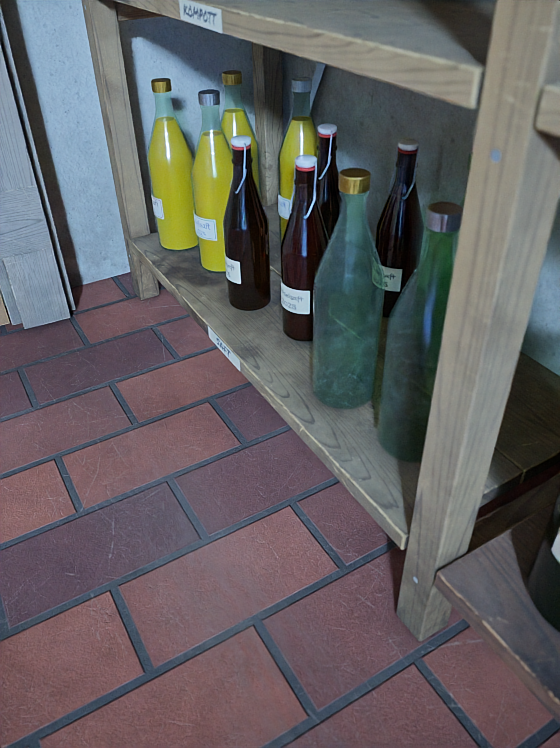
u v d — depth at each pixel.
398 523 0.650
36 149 1.165
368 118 1.040
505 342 0.456
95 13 0.978
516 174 0.373
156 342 1.172
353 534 0.811
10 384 1.078
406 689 0.650
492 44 0.357
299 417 0.785
